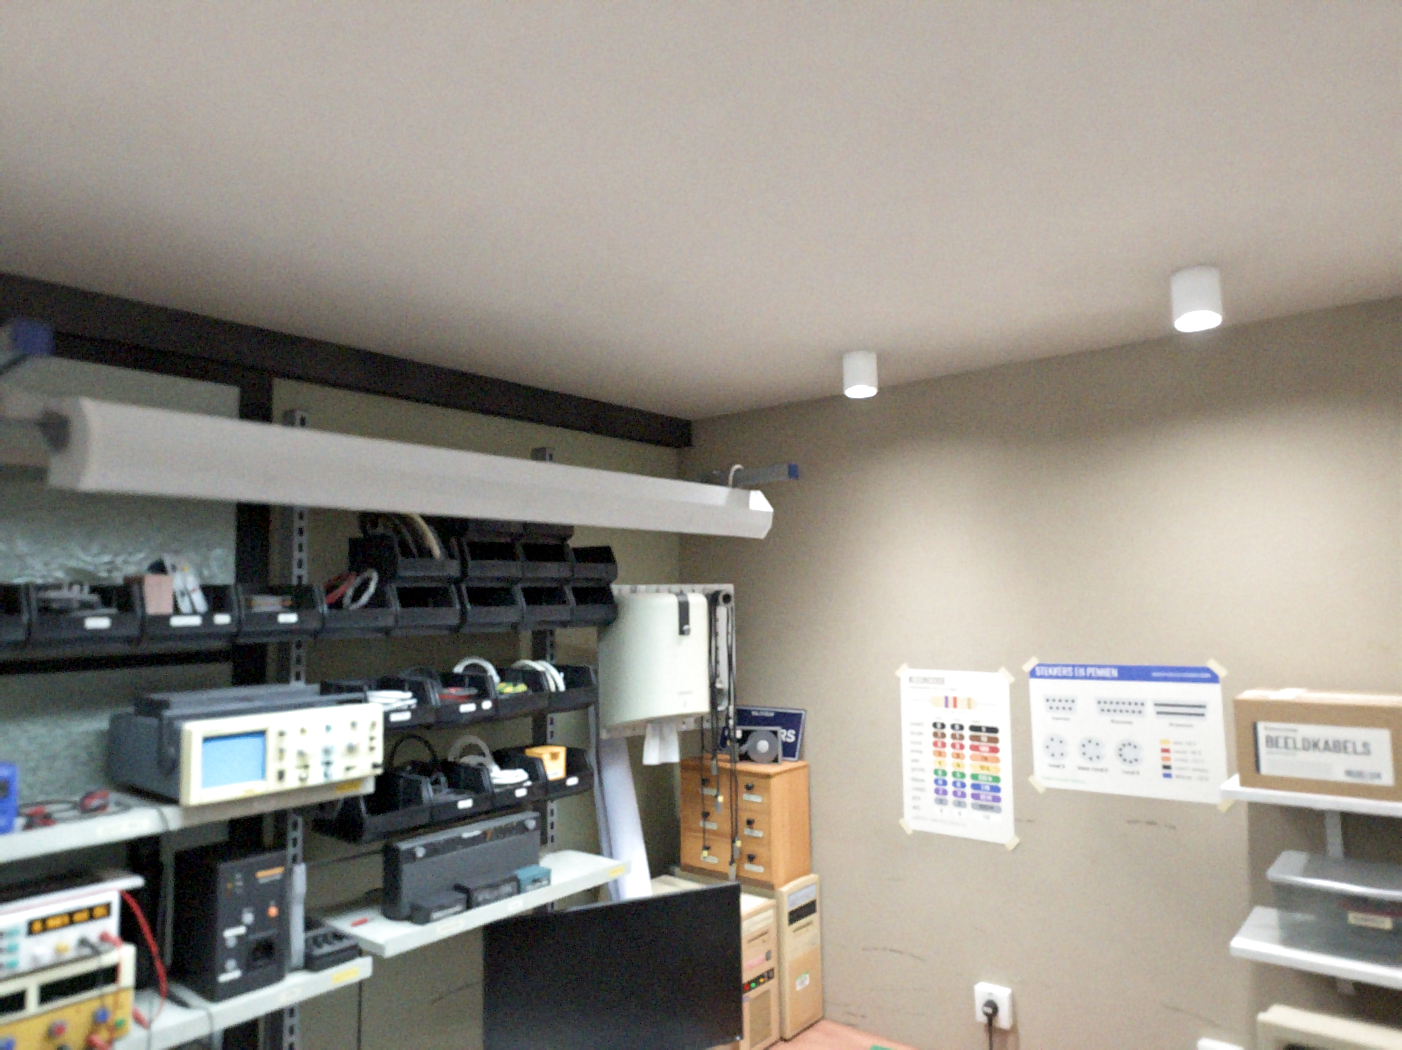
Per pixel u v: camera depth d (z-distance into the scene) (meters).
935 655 2.469
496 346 2.134
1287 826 1.954
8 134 1.153
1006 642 2.351
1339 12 0.958
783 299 1.838
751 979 2.407
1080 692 2.230
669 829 2.926
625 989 2.095
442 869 1.895
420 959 2.219
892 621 2.553
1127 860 2.146
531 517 1.548
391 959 2.161
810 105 1.119
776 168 1.280
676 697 2.311
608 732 2.451
